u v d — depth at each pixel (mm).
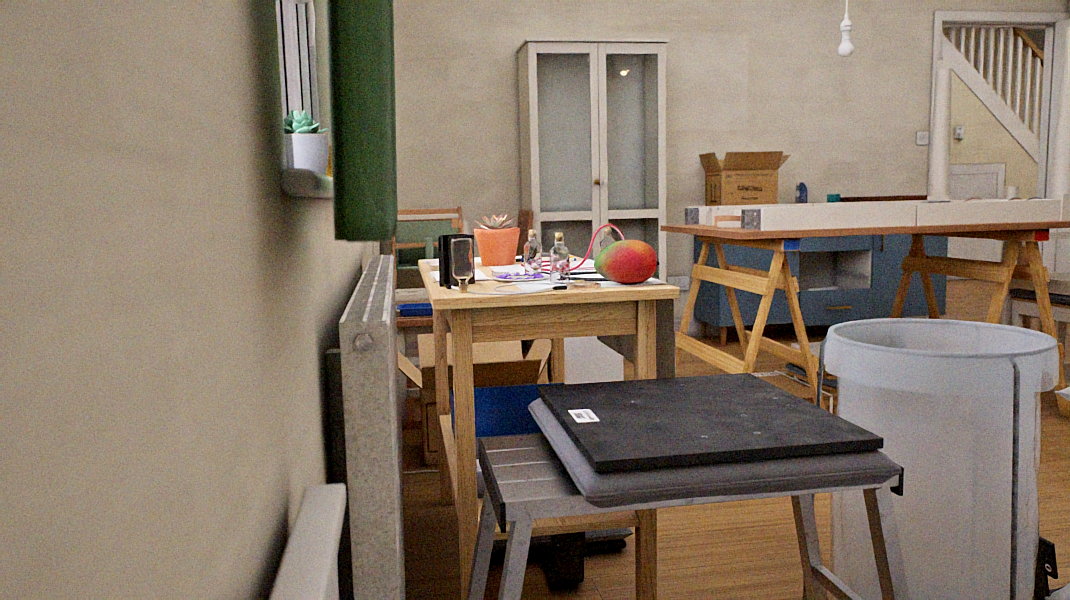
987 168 7759
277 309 744
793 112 5083
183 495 408
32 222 254
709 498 1131
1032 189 7867
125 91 348
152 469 361
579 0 4777
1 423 229
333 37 740
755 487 1053
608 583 1874
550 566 1957
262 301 666
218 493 483
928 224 2884
